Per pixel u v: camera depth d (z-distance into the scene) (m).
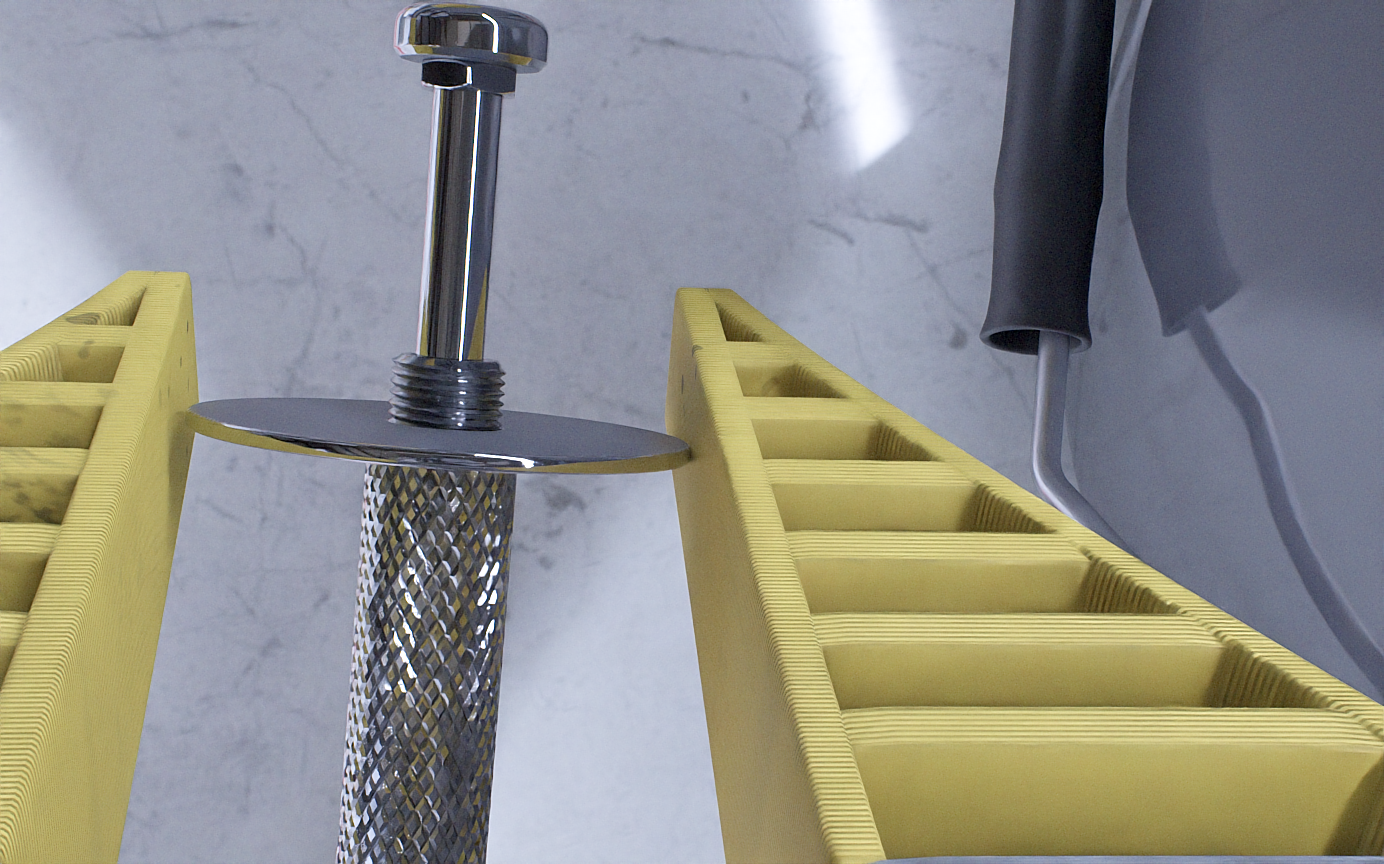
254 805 0.332
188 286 0.134
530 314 0.352
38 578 0.102
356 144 0.353
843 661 0.100
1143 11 0.250
